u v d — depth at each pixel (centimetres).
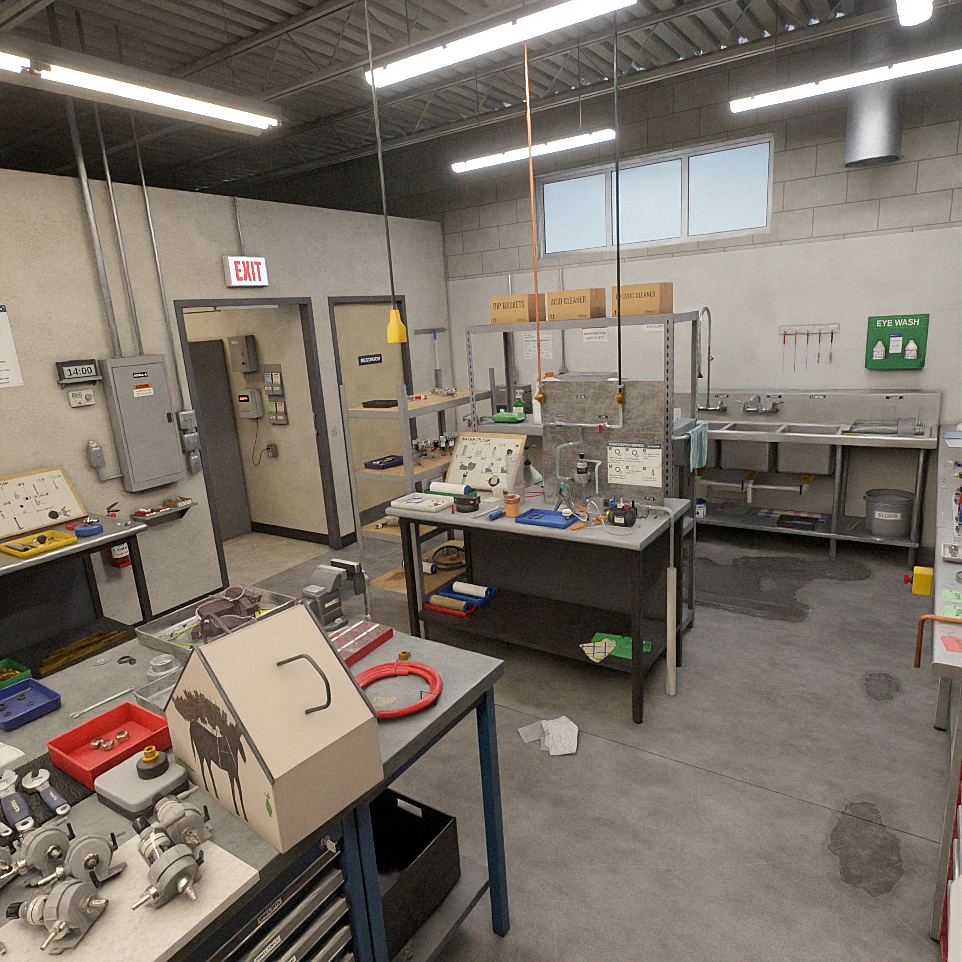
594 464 322.4
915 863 221.4
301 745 125.3
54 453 378.6
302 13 384.0
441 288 657.7
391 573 426.1
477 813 257.1
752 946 197.0
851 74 353.9
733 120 490.7
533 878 225.9
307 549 577.0
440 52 281.6
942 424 464.8
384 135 652.5
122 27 387.0
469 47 274.9
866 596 416.2
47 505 362.9
